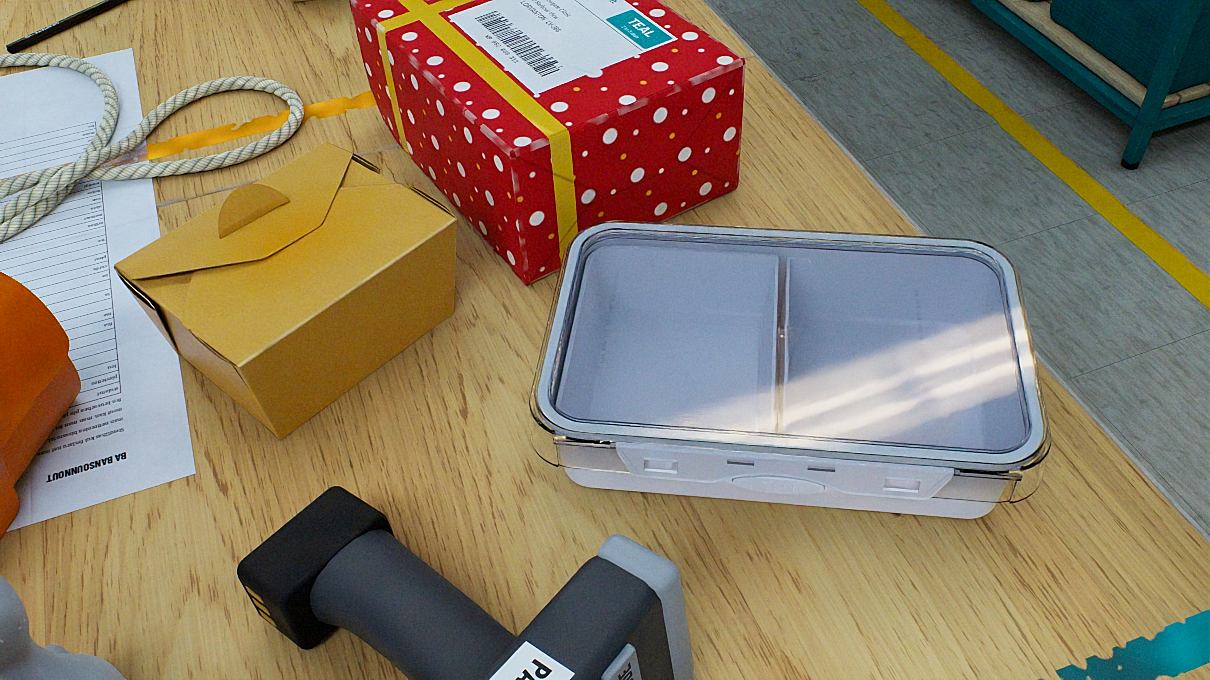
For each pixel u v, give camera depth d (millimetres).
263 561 430
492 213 586
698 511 484
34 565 479
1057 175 2008
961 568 459
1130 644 431
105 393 549
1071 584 451
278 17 810
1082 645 432
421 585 414
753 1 2500
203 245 525
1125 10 1978
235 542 483
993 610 444
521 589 460
